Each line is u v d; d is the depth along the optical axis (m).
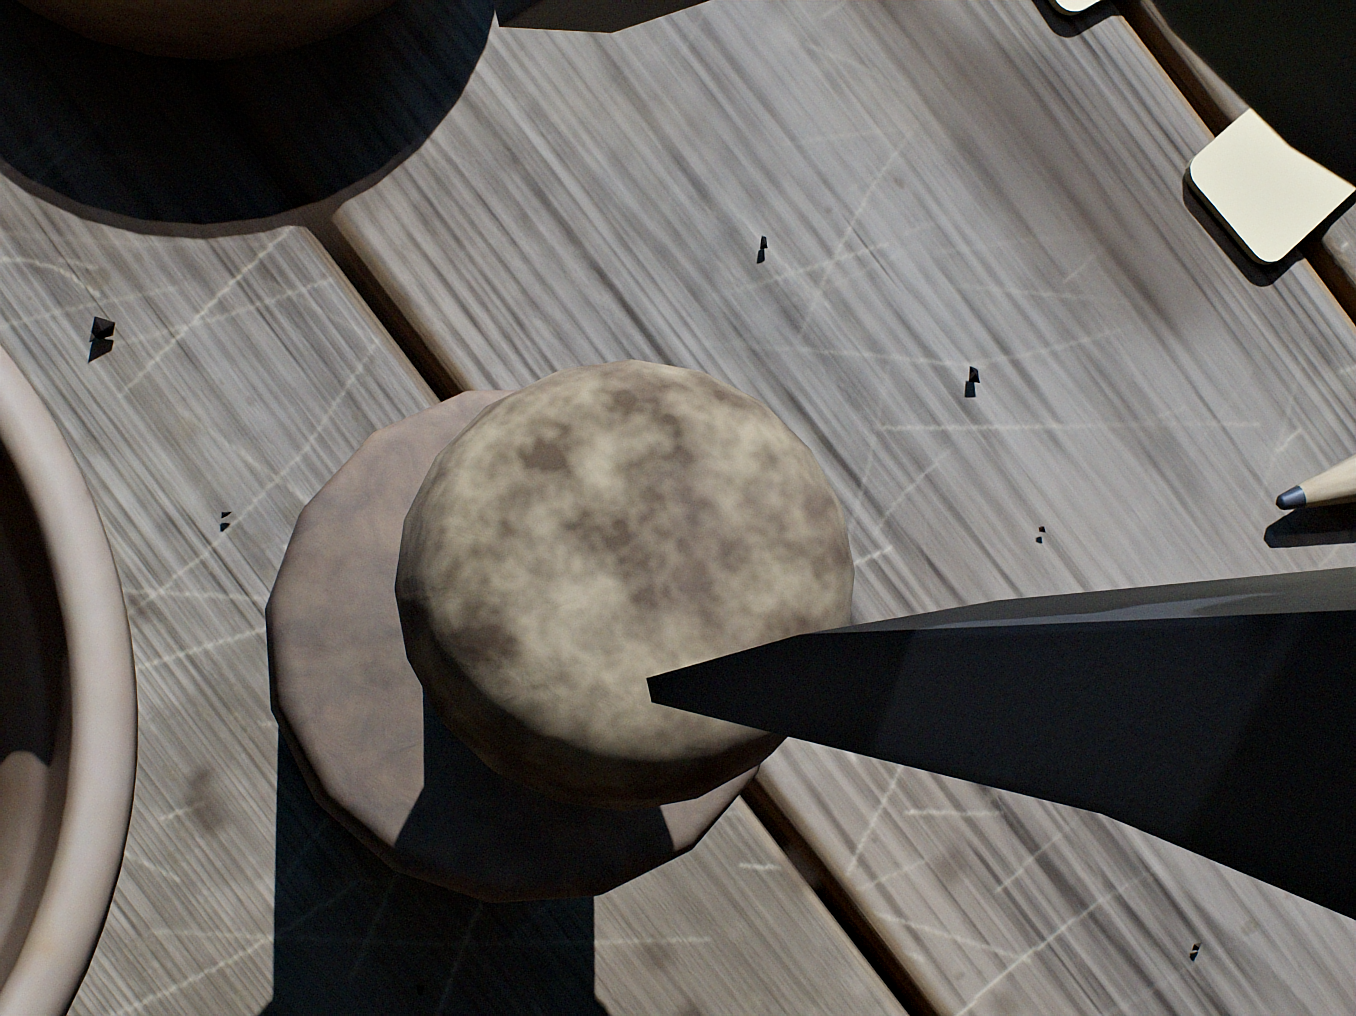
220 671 0.362
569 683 0.247
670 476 0.252
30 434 0.260
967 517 0.389
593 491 0.250
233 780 0.360
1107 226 0.400
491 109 0.383
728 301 0.387
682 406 0.254
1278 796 0.133
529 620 0.247
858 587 0.384
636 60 0.389
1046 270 0.398
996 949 0.380
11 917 0.271
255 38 0.366
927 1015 0.379
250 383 0.369
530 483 0.249
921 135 0.397
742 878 0.373
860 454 0.387
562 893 0.301
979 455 0.391
